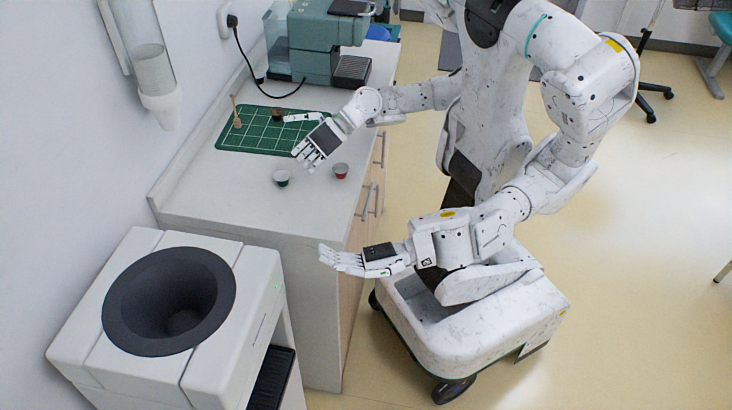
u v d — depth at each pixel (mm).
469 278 1492
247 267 952
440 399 1686
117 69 974
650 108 2981
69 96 858
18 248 798
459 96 1206
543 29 831
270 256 972
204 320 867
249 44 1609
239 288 918
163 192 1186
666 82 3348
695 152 2829
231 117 1440
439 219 883
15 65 736
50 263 875
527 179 1022
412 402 1782
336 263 874
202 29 1286
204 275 953
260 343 965
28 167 792
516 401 1794
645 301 2110
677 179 2661
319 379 1727
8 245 777
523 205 985
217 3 1345
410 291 1800
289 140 1374
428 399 1791
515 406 1781
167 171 1205
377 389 1811
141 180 1120
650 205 2516
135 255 963
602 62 803
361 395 1794
